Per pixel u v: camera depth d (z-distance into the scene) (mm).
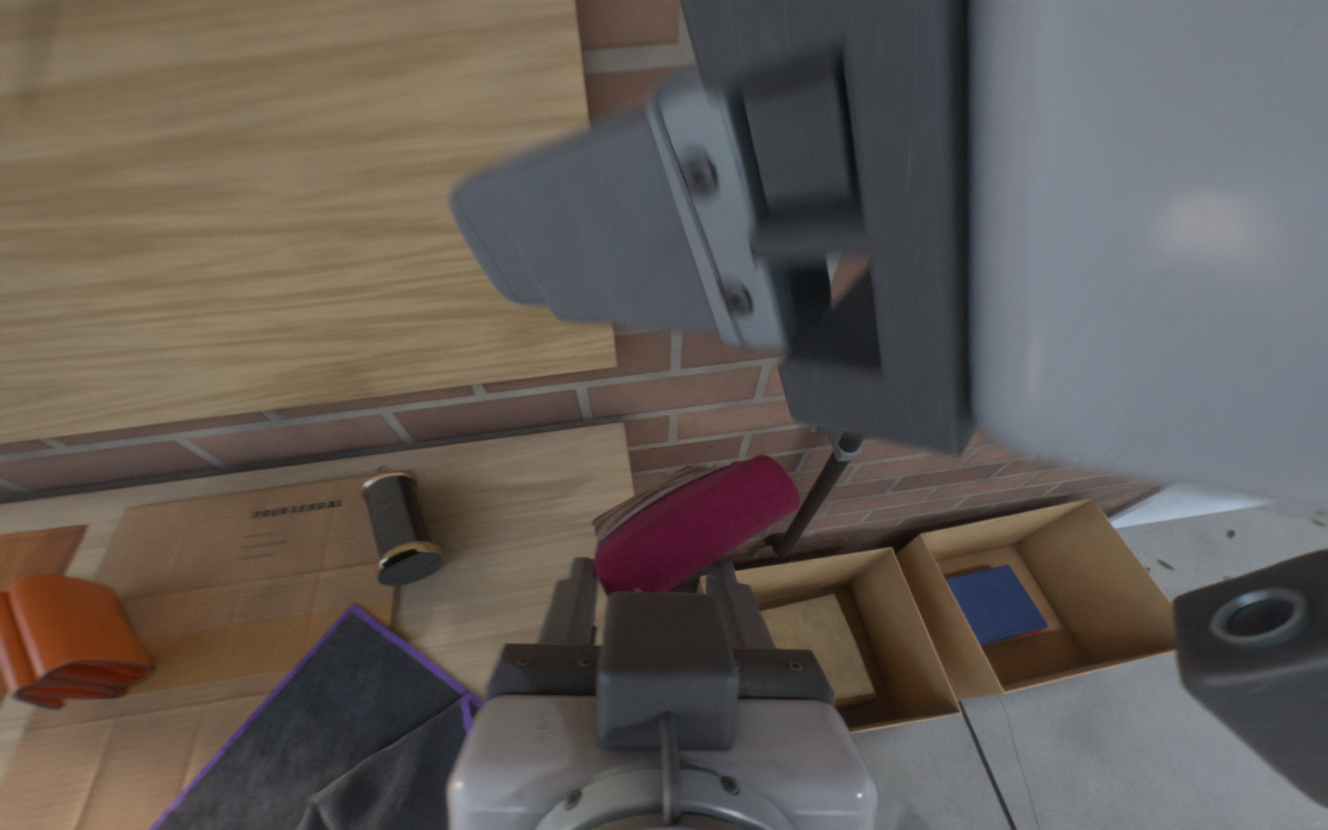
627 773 102
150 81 257
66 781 401
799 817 107
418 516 482
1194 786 1080
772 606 1294
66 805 393
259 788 394
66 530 522
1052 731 1139
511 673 138
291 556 499
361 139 294
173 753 410
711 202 55
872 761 1114
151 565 497
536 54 271
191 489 547
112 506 538
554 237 82
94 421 456
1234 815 1052
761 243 50
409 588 484
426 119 290
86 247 323
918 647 1013
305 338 412
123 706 429
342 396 477
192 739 415
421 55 264
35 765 407
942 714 929
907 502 1028
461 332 431
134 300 360
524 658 144
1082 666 1203
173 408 457
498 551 503
